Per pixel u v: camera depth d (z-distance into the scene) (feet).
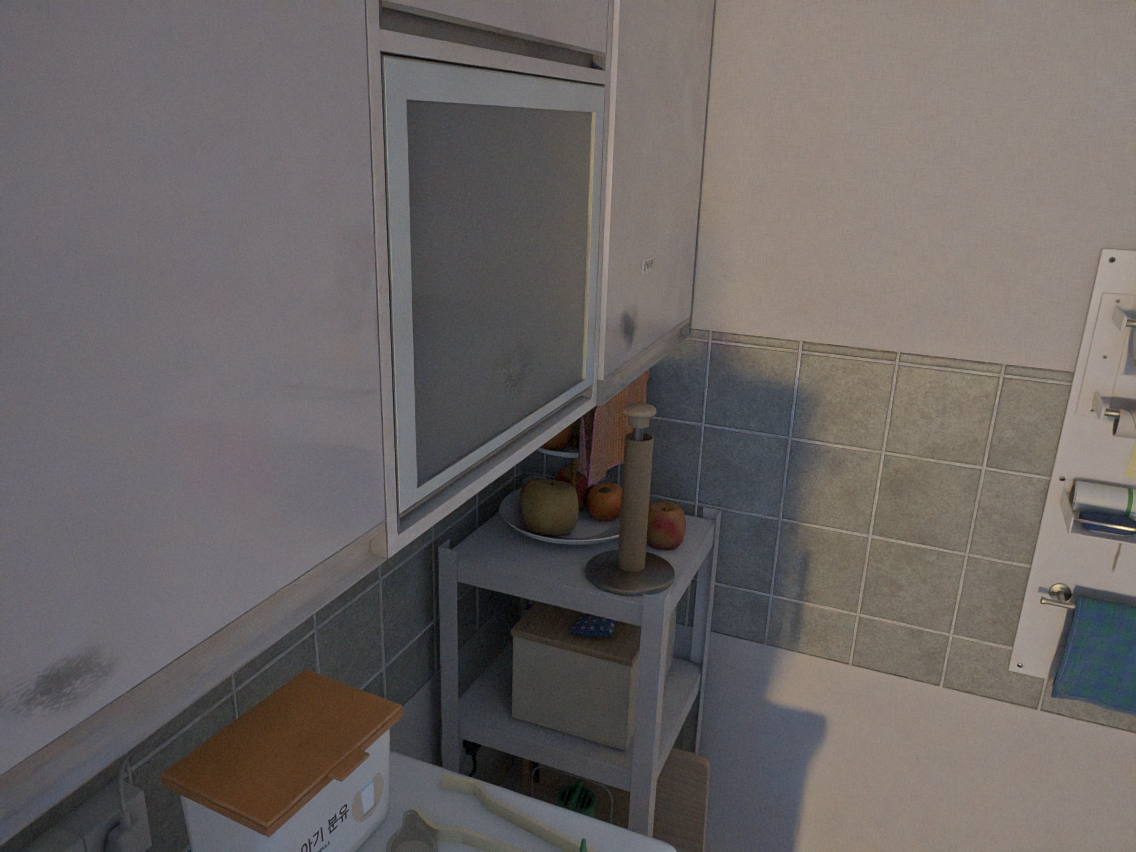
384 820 2.376
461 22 2.429
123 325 1.560
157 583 1.724
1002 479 4.887
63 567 1.522
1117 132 4.228
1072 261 4.454
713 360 5.338
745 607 5.732
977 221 4.569
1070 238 4.429
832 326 5.006
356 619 4.452
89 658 1.598
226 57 1.683
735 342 5.259
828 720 5.732
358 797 2.214
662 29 3.944
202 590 1.841
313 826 2.066
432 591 5.157
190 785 2.002
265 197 1.836
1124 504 4.507
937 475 5.017
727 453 5.475
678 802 5.477
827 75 4.647
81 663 1.587
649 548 5.128
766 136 4.852
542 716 5.173
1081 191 4.353
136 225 1.553
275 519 2.022
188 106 1.618
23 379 1.402
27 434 1.422
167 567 1.742
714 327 5.276
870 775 5.728
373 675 4.696
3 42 1.293
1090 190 4.338
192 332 1.709
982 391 4.796
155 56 1.537
